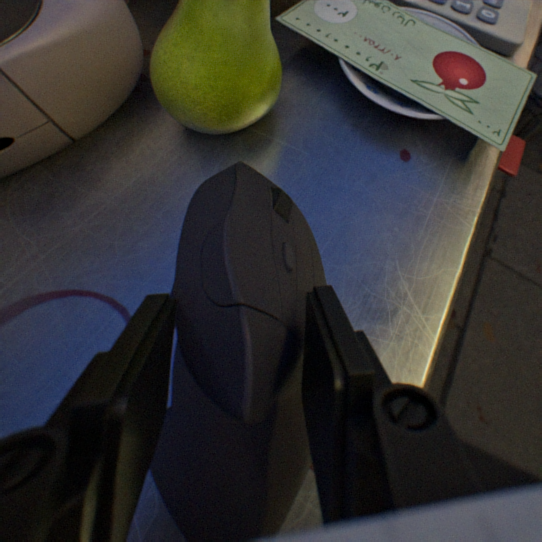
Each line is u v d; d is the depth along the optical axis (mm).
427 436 52
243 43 146
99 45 155
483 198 186
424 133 207
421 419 56
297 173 181
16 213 153
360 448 56
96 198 161
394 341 140
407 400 60
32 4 144
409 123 211
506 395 844
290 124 200
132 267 145
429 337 143
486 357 888
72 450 52
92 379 57
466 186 189
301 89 217
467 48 224
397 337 141
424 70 207
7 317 130
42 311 133
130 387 58
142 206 161
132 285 141
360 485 55
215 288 84
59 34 141
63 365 124
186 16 141
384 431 53
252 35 147
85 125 168
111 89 169
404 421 57
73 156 172
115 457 54
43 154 162
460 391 838
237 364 72
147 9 245
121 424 54
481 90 202
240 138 190
